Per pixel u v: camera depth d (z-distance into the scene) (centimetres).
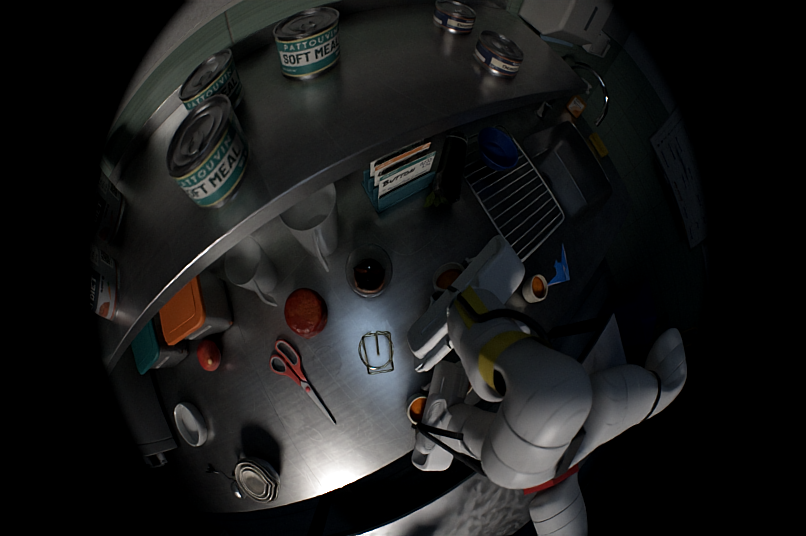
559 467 12.3
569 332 92.0
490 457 14.1
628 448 123.4
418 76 24.0
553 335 104.1
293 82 22.3
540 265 64.2
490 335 21.6
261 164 19.2
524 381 13.4
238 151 16.6
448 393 40.0
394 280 58.9
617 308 135.2
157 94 15.6
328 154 20.0
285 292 55.3
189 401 42.9
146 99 13.9
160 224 16.5
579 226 82.3
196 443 37.9
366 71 23.5
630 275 140.1
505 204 67.9
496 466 13.3
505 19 34.6
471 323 25.0
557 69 30.9
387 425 50.0
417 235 62.4
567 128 89.8
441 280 45.3
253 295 54.0
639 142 92.1
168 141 19.1
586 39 36.1
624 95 85.7
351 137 20.7
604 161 83.8
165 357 36.1
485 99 24.2
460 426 31.9
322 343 53.4
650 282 117.8
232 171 16.7
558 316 60.9
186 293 35.8
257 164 19.2
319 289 56.5
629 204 80.0
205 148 13.2
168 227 16.6
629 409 11.4
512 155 66.4
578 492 14.3
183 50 14.3
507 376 15.2
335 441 47.6
